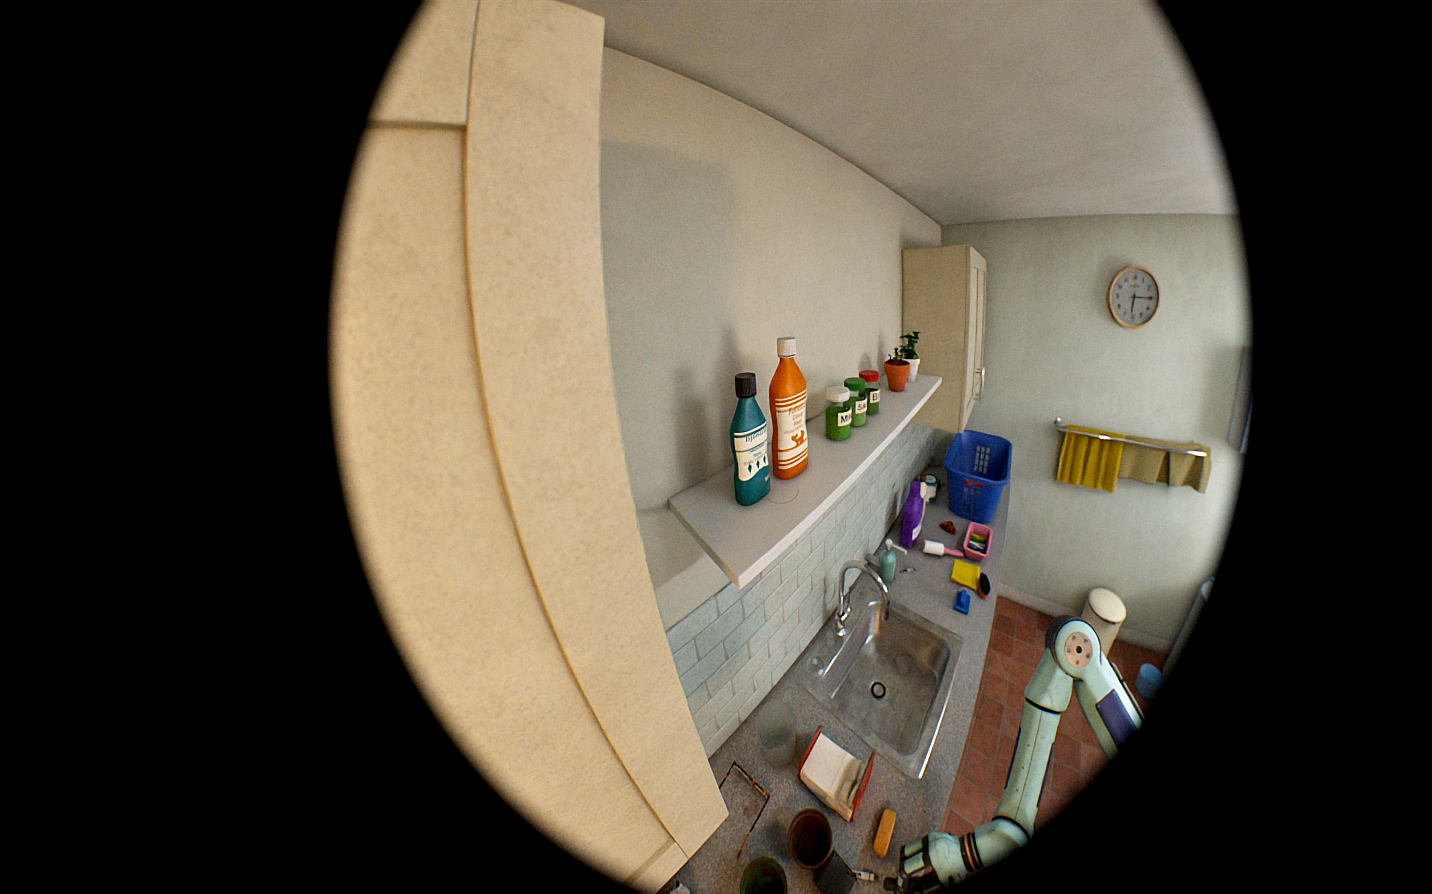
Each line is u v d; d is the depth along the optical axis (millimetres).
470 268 98
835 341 930
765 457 524
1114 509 1263
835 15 366
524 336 119
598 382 150
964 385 1198
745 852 407
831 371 924
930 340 1288
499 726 98
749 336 658
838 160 884
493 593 108
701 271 553
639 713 165
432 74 72
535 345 124
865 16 365
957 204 1370
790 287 751
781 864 386
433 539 88
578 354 141
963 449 1864
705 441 585
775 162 678
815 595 951
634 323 460
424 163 80
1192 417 938
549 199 122
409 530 80
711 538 426
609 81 379
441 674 81
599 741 145
